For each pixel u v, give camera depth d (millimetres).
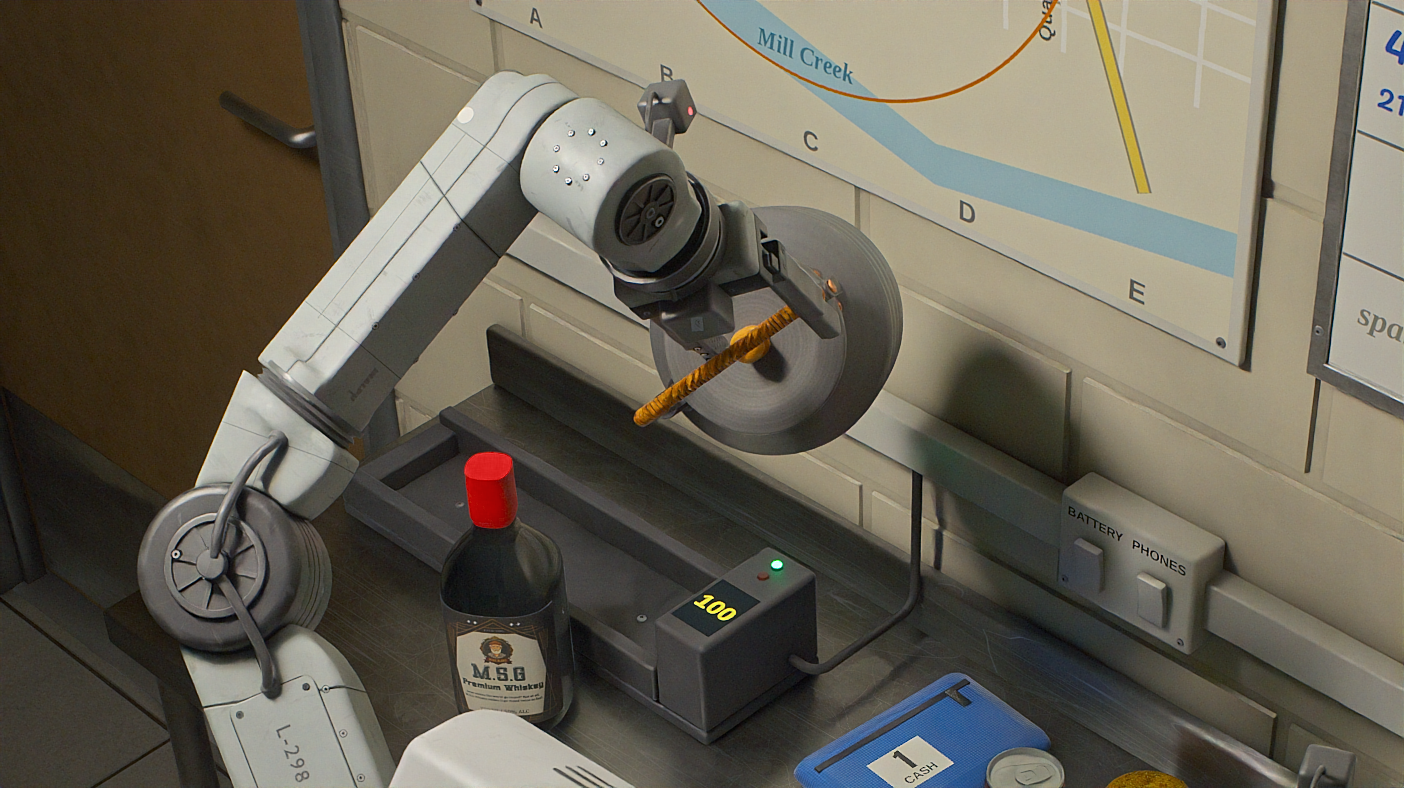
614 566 2179
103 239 3027
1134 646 1965
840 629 2128
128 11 2715
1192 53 1615
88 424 3323
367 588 2191
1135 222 1726
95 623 3598
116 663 3537
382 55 2278
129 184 2910
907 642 2113
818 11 1839
